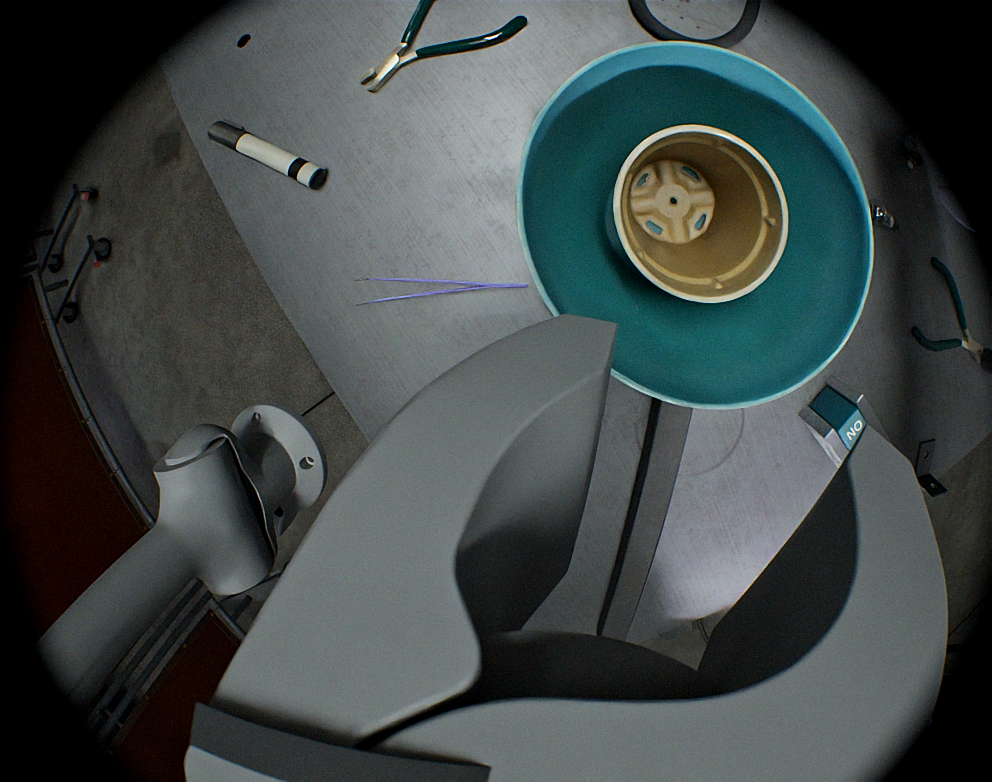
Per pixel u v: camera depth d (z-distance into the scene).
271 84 0.262
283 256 0.324
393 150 0.284
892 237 0.245
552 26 0.230
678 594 0.399
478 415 0.064
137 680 0.921
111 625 0.171
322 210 0.306
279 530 0.395
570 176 0.240
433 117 0.271
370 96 0.266
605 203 0.278
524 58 0.245
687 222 0.270
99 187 1.101
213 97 0.266
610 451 0.353
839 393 0.284
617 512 0.373
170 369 1.371
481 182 0.288
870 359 0.290
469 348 0.336
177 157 1.055
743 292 0.213
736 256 0.228
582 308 0.244
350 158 0.288
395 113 0.271
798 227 0.219
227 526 0.279
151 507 1.672
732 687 0.065
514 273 0.311
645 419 0.340
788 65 0.208
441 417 0.064
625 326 0.263
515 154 0.277
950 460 0.304
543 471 0.077
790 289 0.233
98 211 1.145
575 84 0.163
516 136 0.272
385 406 0.363
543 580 0.112
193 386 1.383
